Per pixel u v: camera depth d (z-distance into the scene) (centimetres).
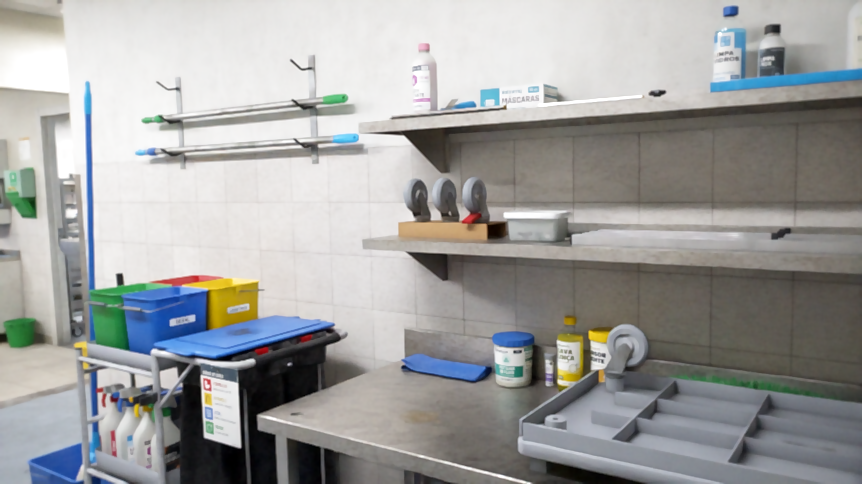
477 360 208.3
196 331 219.0
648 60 174.1
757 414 138.5
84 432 228.4
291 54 243.0
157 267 299.1
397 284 225.8
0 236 674.8
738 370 166.8
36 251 637.8
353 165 231.7
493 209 203.1
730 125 164.7
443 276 212.0
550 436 132.0
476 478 137.4
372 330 233.6
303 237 247.9
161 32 282.7
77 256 519.3
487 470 136.8
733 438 127.9
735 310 167.9
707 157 168.3
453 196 198.6
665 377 163.4
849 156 151.7
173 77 281.0
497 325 205.9
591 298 188.5
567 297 192.4
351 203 233.7
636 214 179.4
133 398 199.3
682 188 172.3
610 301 185.5
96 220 322.6
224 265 273.9
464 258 210.3
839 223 154.0
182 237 287.3
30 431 410.6
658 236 156.8
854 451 126.1
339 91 232.1
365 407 176.6
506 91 183.3
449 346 213.6
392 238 197.8
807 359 160.0
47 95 601.9
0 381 518.8
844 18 149.9
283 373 210.4
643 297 180.4
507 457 143.0
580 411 151.0
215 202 273.5
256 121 256.0
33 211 628.6
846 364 155.7
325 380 225.4
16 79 456.5
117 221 313.0
